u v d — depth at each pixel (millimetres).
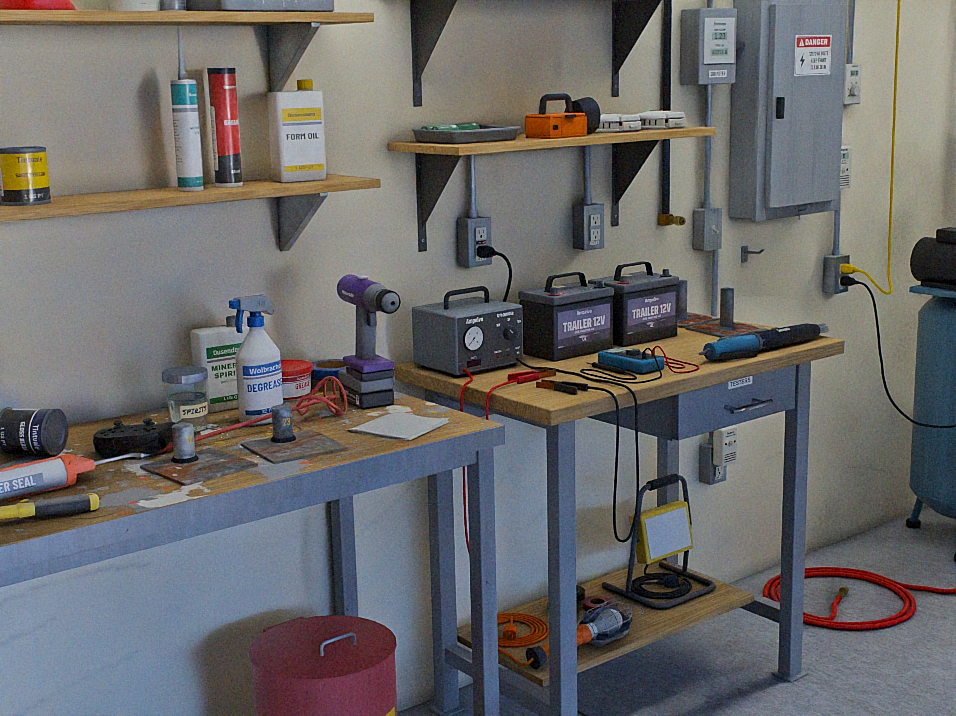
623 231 3540
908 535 4435
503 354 3023
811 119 3755
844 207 4129
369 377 2694
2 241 2509
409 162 3067
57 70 2523
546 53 3273
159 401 2765
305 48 2702
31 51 2487
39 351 2587
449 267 3189
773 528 4164
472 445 2530
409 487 3220
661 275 3317
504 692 3081
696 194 3696
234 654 2981
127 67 2608
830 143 3826
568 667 2903
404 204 3077
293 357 2953
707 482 3871
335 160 2940
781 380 3215
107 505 2155
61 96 2535
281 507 2313
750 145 3690
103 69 2578
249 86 2780
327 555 3098
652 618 3346
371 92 2971
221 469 2312
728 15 3559
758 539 4124
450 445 2496
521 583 3510
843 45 3791
